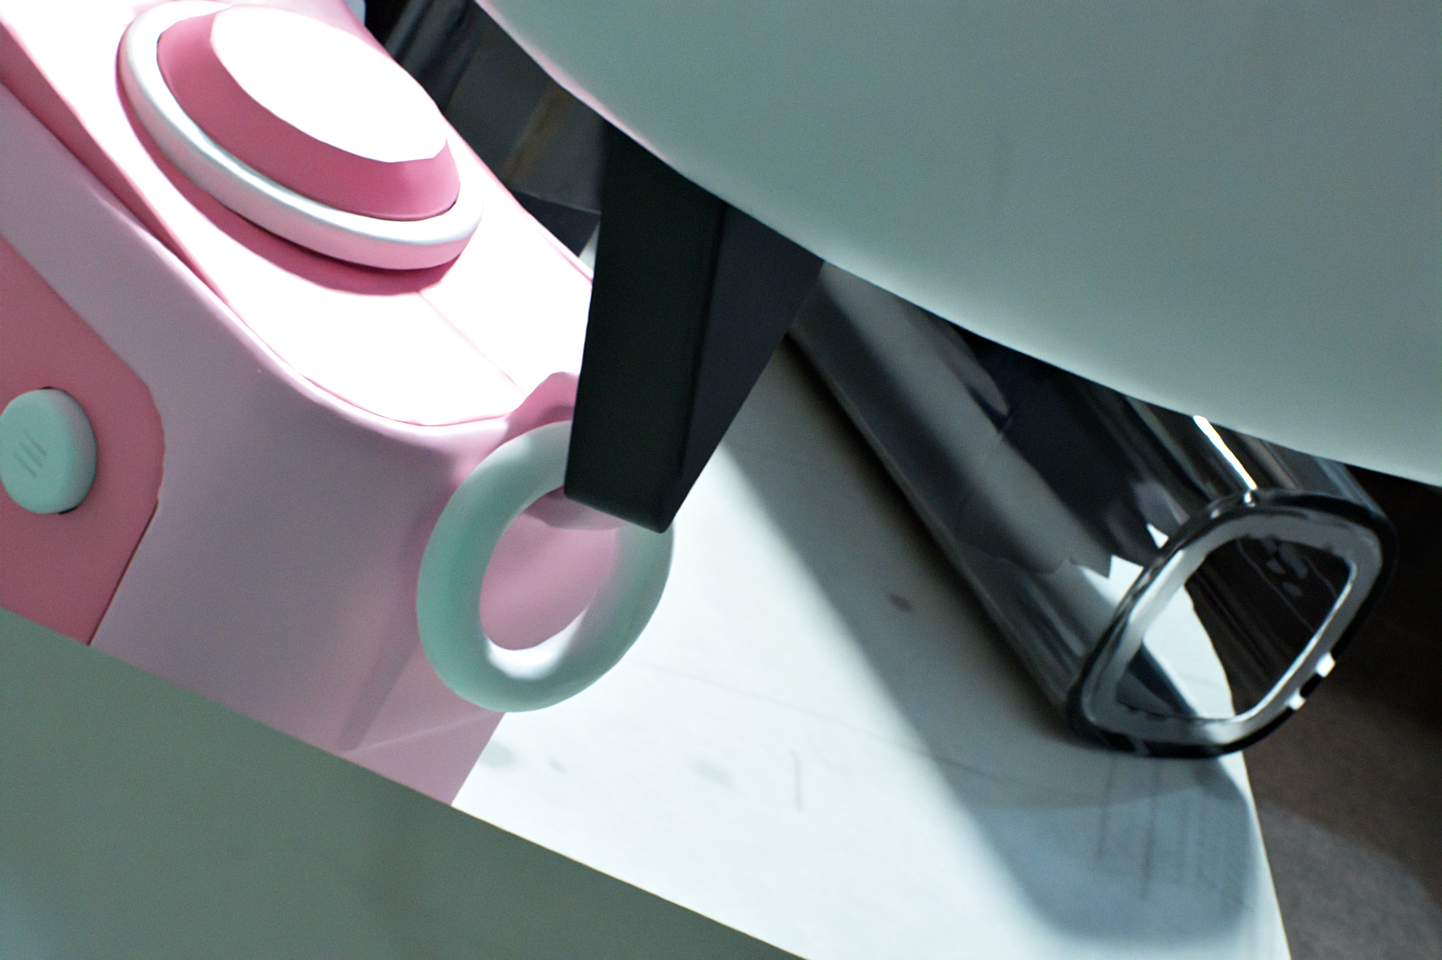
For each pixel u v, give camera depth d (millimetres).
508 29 104
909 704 275
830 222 97
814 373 320
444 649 153
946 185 92
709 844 242
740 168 97
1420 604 2731
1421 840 2363
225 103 160
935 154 91
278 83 163
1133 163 88
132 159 157
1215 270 90
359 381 153
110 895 77
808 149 94
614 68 98
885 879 251
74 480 156
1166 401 96
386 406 152
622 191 116
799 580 283
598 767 243
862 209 95
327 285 159
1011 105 89
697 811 245
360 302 159
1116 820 277
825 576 286
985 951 249
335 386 151
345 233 160
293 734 159
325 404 149
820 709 267
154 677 85
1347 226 87
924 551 300
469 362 160
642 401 122
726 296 122
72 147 157
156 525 154
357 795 85
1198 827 283
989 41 87
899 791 263
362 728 162
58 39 161
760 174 97
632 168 115
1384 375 91
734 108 95
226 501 152
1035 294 94
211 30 164
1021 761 277
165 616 155
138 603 155
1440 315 88
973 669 286
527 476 152
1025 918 256
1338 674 2529
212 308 151
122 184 155
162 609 155
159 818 80
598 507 127
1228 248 89
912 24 88
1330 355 91
